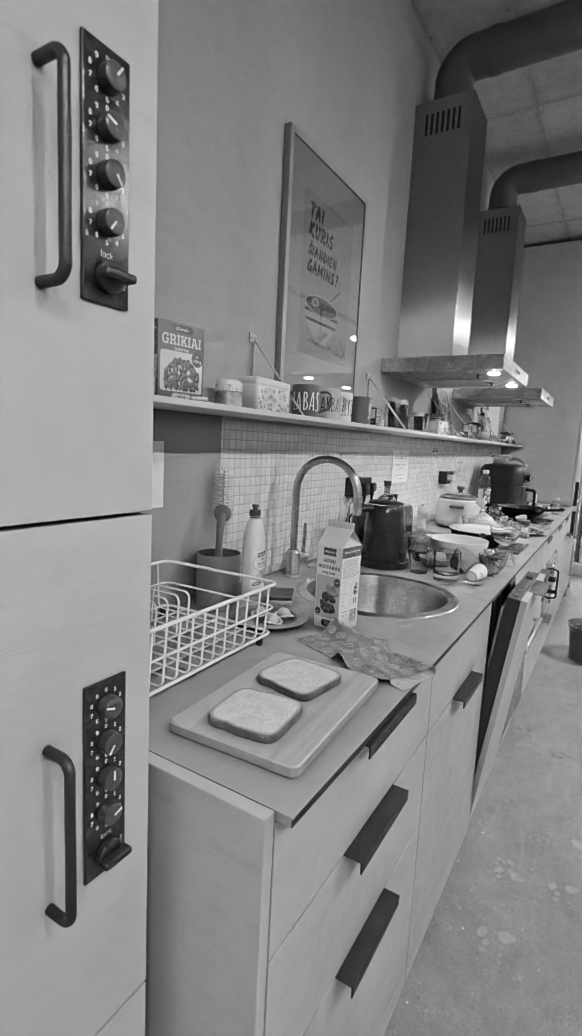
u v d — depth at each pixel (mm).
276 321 1519
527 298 4352
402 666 974
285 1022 668
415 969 1340
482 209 3234
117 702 520
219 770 646
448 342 2204
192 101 1157
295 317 1572
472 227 2243
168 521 1226
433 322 2228
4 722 438
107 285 461
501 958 1380
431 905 1348
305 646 1055
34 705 460
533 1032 1207
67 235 398
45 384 436
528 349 4383
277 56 1389
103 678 522
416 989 1290
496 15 2094
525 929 1468
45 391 436
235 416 1339
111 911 568
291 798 602
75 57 426
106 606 515
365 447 2132
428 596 1555
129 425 514
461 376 2221
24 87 395
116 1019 594
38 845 480
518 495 3589
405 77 2076
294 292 1552
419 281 2243
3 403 408
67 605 478
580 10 1904
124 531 524
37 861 481
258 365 1471
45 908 495
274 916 609
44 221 419
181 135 1141
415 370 2112
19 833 462
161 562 1182
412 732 1015
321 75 1574
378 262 2058
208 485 1332
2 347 402
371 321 2064
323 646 1055
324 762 673
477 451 3817
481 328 3178
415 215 2227
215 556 1257
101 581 507
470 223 2212
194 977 646
